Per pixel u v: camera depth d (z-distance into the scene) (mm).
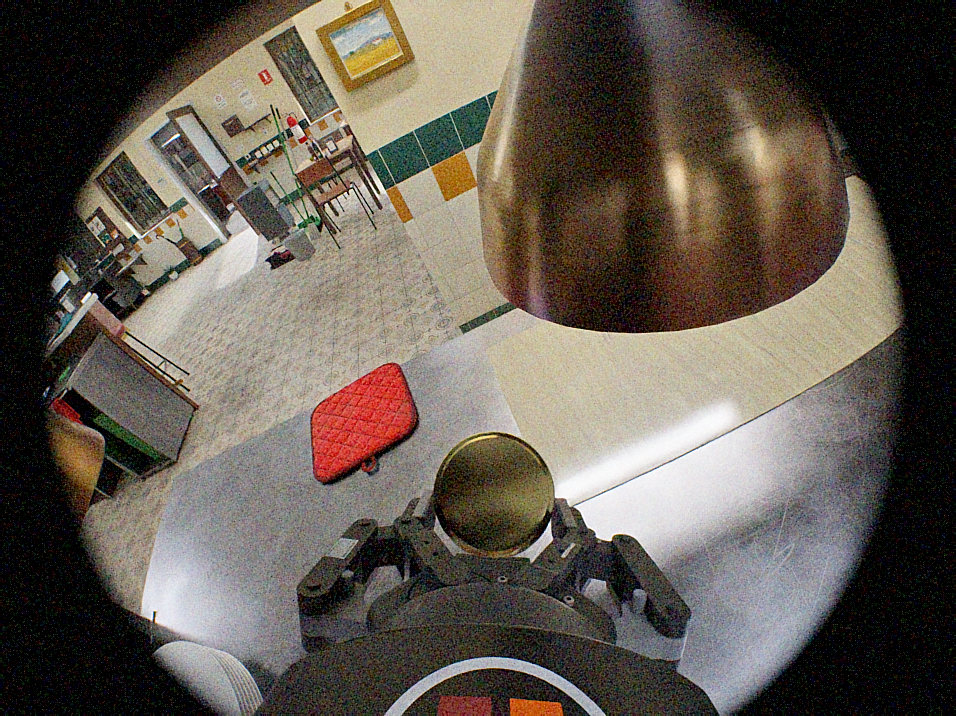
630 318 132
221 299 4379
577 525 189
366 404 634
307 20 1039
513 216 141
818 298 449
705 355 465
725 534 333
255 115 5474
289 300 3459
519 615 83
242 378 2821
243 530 564
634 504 386
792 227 106
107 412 2024
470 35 1182
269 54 5038
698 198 104
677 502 370
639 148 105
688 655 283
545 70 117
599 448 440
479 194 167
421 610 89
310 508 545
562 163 118
